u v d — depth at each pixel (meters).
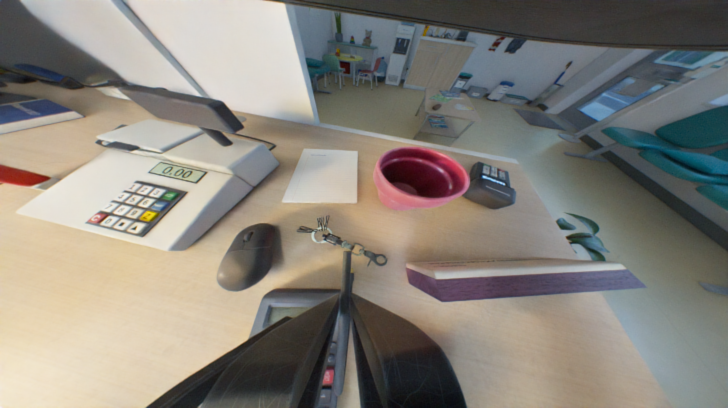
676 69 1.776
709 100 1.395
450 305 0.200
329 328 0.068
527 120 2.527
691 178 1.089
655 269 0.969
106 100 0.459
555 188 1.417
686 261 1.030
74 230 0.217
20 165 0.279
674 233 1.187
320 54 2.711
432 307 0.197
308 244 0.235
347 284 0.092
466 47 2.354
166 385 0.139
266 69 0.346
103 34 0.353
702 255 1.074
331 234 0.240
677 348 0.713
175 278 0.192
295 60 0.315
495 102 3.058
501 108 2.840
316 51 2.580
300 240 0.238
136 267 0.195
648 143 1.364
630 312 0.794
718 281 0.955
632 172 1.666
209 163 0.228
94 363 0.143
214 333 0.164
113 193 0.218
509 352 0.176
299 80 0.353
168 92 0.179
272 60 0.325
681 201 1.349
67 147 0.319
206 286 0.189
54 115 0.360
